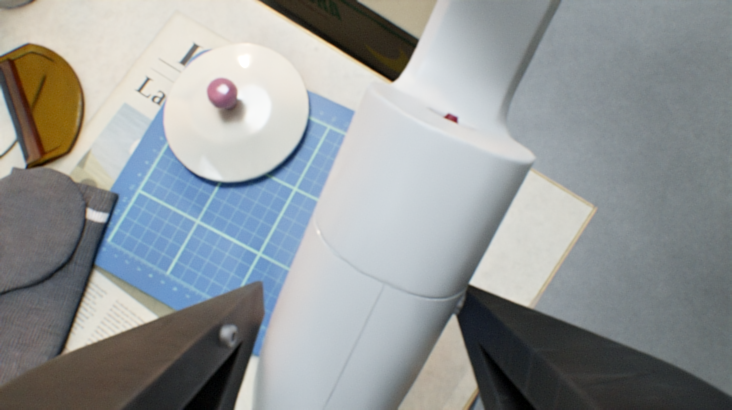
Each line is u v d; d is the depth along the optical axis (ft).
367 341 0.366
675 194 3.597
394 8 3.241
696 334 3.384
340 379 0.377
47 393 0.254
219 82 1.212
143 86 1.409
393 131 0.338
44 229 1.291
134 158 1.351
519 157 0.353
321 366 0.378
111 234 1.309
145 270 1.279
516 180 0.354
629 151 3.694
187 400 0.317
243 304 0.415
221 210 1.296
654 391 0.259
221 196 1.305
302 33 1.401
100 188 1.323
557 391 0.283
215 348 0.359
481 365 0.409
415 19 3.210
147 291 1.267
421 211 0.338
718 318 3.394
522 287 1.199
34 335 1.238
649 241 3.543
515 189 0.362
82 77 1.434
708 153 3.640
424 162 0.331
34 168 1.337
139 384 0.267
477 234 0.354
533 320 0.362
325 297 0.370
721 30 3.834
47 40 1.472
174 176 1.329
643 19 3.910
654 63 3.824
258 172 1.275
